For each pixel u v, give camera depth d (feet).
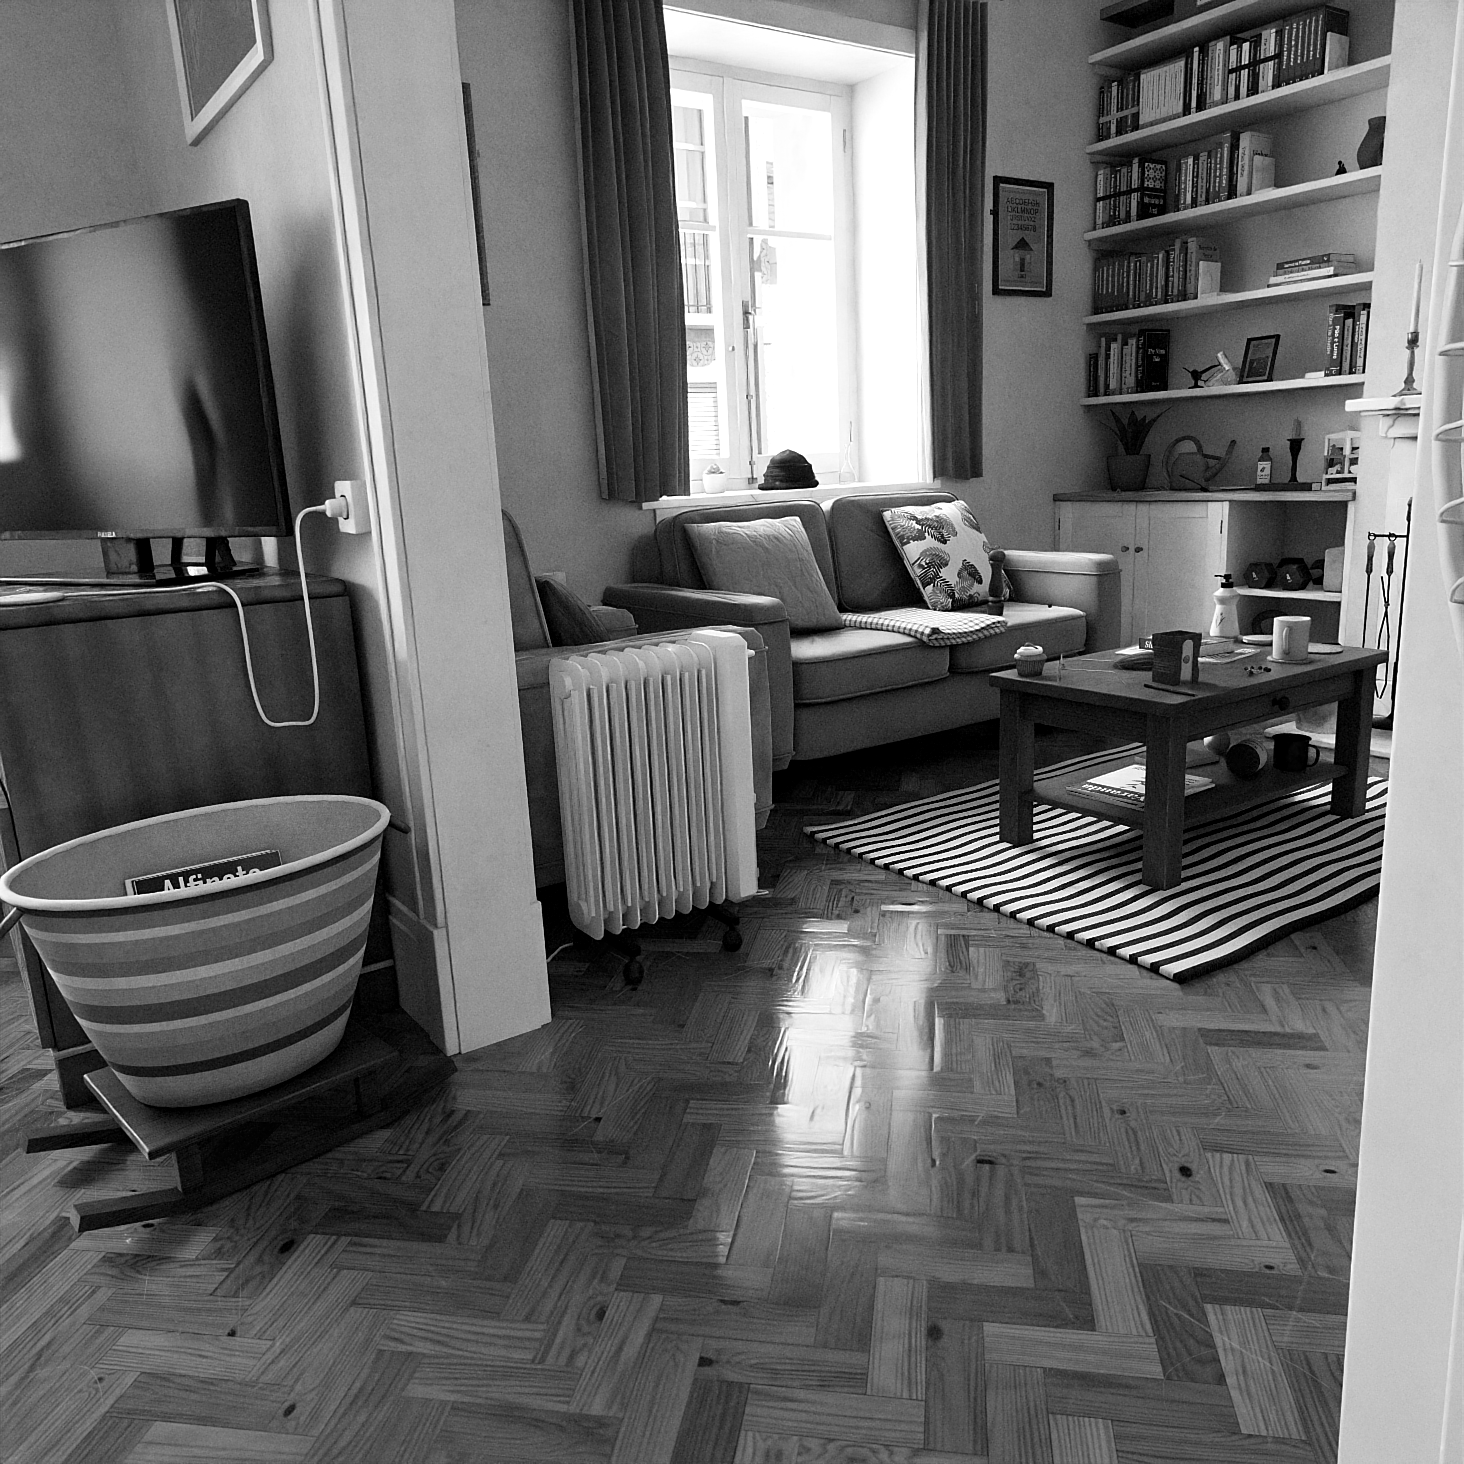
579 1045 6.688
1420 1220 2.153
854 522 13.033
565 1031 6.861
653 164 11.817
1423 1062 2.097
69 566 9.704
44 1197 5.522
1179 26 14.219
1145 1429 3.938
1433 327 1.885
